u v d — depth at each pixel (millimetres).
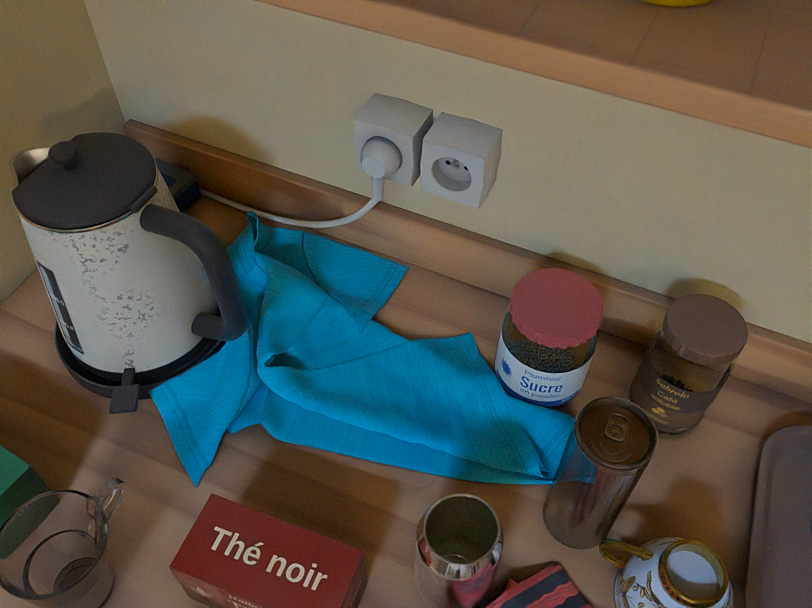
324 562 576
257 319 804
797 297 686
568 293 685
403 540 664
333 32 694
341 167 823
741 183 626
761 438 730
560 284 692
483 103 680
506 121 683
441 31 409
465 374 756
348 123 770
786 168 599
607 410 572
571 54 386
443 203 795
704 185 643
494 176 727
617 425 565
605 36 394
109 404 749
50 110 816
